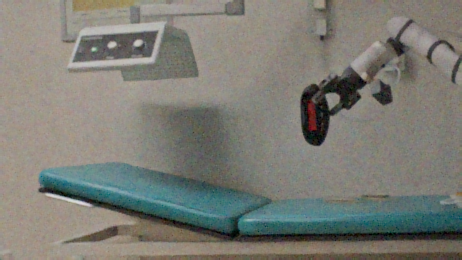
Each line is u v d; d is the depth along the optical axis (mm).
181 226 2520
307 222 2419
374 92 2302
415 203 2630
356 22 3090
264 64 3169
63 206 3356
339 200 2768
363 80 2388
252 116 3180
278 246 2484
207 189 2930
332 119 3111
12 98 3405
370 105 3080
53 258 3367
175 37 2924
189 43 3026
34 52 3382
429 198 2794
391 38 2395
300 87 3138
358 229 2388
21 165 3397
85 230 3335
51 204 3368
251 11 3180
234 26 3195
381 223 2371
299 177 3140
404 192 3053
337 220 2401
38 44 3378
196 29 3229
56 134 3362
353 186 3095
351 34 3095
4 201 3414
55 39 3362
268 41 3165
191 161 3235
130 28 2768
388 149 3066
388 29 2357
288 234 2458
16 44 3400
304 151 3136
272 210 2592
